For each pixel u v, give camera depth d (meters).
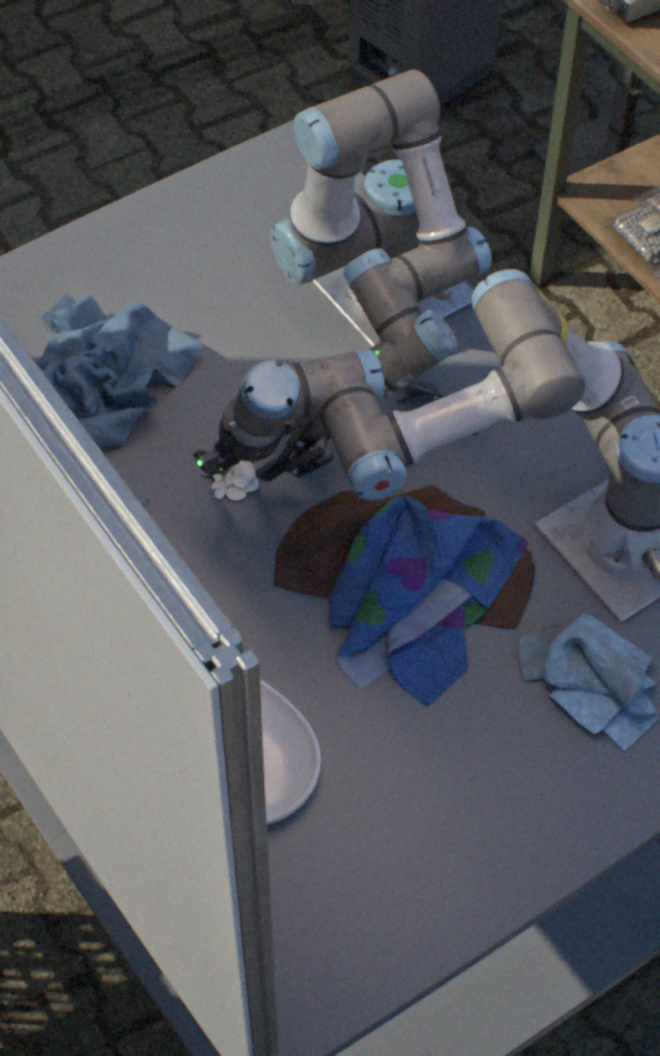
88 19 4.193
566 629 2.087
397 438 1.889
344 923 1.926
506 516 2.242
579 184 3.499
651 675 2.112
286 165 2.600
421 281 2.145
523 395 1.887
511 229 3.796
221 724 1.078
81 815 1.810
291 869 1.963
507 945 2.626
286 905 1.937
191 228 2.522
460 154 3.927
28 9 4.216
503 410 1.894
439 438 1.901
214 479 2.268
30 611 1.453
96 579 1.160
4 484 1.282
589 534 2.180
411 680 2.103
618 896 2.673
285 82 4.058
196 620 1.068
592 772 2.037
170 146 3.928
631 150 3.562
